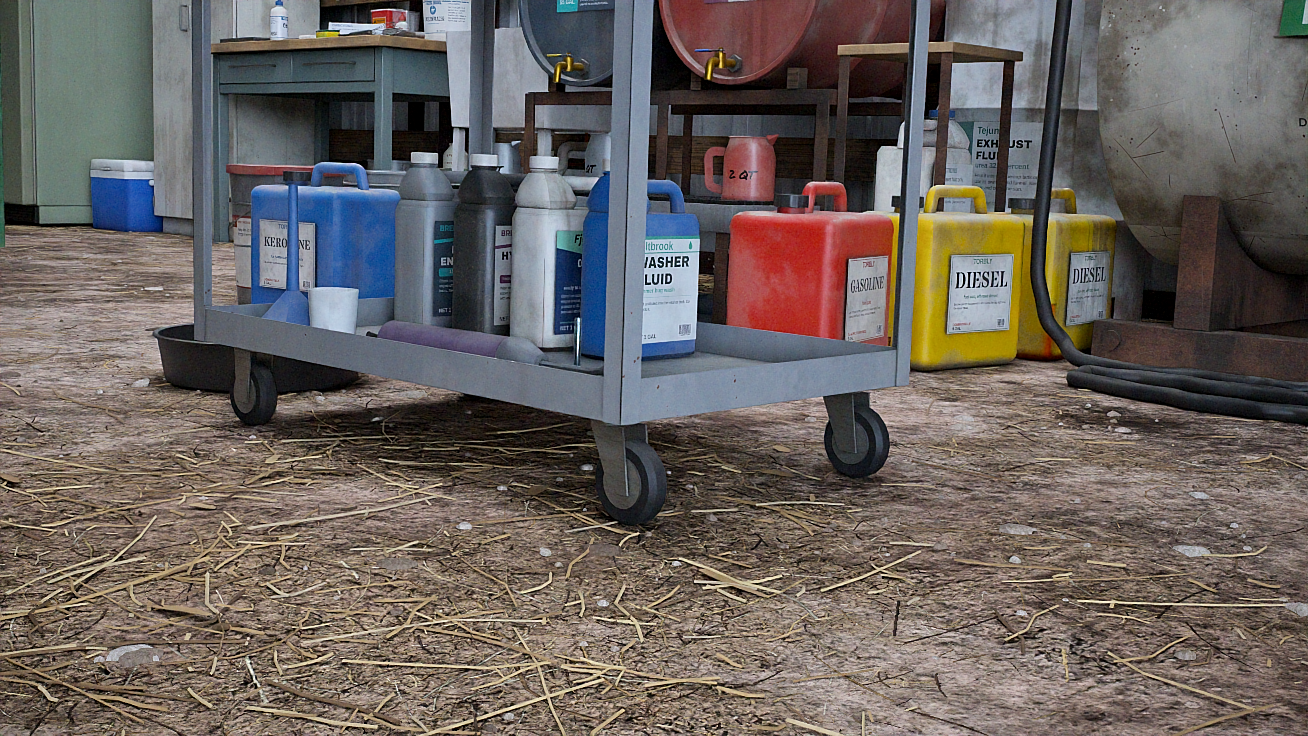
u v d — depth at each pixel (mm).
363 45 5829
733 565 1617
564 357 2237
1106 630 1431
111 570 1517
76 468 1986
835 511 1888
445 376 1915
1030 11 3904
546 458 2159
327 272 3636
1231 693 1267
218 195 6695
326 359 2093
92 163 7507
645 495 1745
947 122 3633
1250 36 3053
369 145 6913
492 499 1889
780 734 1141
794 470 2122
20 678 1204
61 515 1734
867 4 4119
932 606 1490
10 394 2546
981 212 3417
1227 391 2972
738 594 1509
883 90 4510
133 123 7735
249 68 6449
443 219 2472
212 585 1465
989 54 3717
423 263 2468
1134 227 3462
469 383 1883
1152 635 1420
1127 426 2611
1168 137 3227
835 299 2912
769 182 3942
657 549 1673
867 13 4132
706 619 1422
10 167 7442
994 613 1474
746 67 4159
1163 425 2635
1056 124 3305
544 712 1169
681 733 1136
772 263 2943
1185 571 1657
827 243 2889
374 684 1218
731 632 1385
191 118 7063
